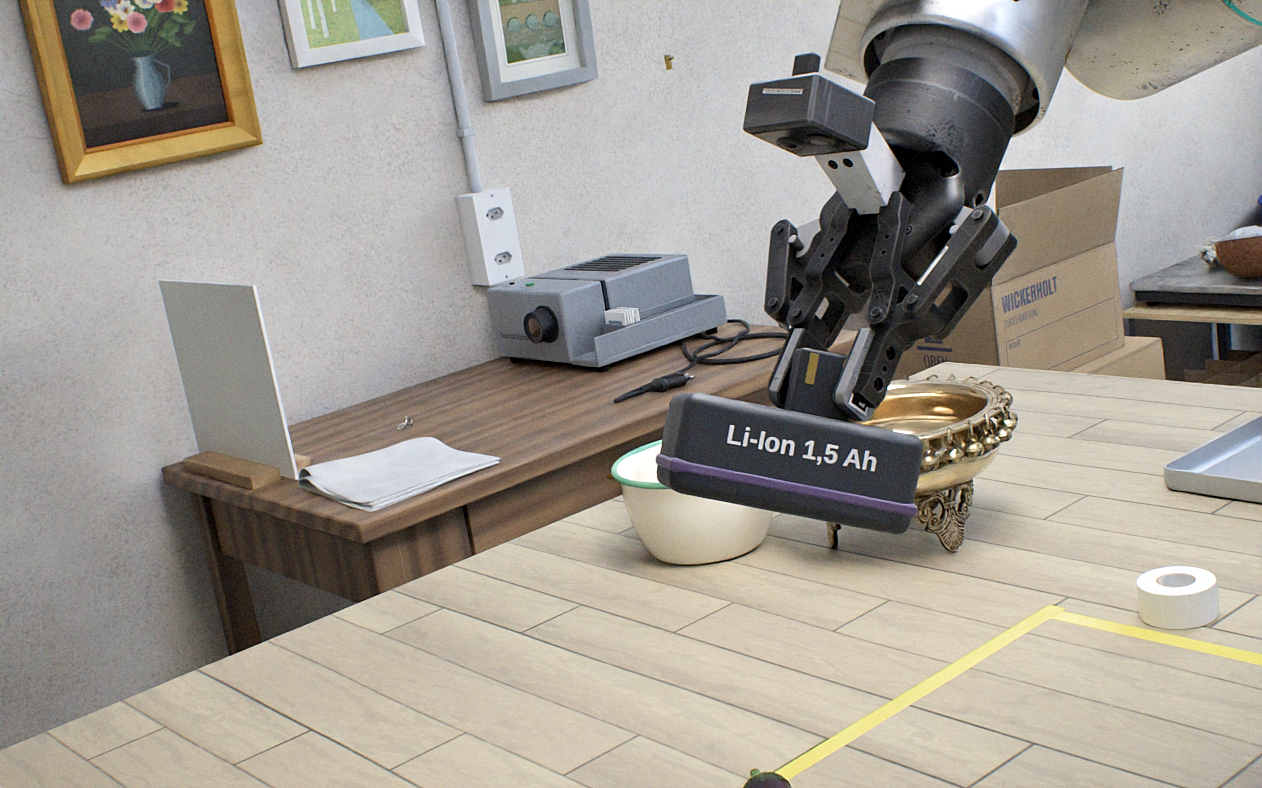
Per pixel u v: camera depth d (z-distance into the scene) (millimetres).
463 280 2629
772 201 3061
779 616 1304
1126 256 3822
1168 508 1392
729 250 3001
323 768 1170
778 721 1120
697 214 2942
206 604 2387
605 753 1117
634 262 2580
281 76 2392
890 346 713
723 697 1173
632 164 2835
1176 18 789
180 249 2314
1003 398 1369
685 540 1432
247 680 1364
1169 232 3930
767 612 1316
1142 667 1106
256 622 2343
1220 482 1386
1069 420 1690
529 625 1378
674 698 1185
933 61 745
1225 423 1593
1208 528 1332
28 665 2225
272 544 2147
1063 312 3032
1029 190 3262
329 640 1425
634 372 2375
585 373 2425
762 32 3008
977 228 699
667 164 2886
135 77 2235
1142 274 3871
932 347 3034
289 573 2130
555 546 1573
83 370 2239
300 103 2416
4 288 2161
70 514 2244
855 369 707
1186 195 3964
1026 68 746
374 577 1912
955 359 2998
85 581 2266
